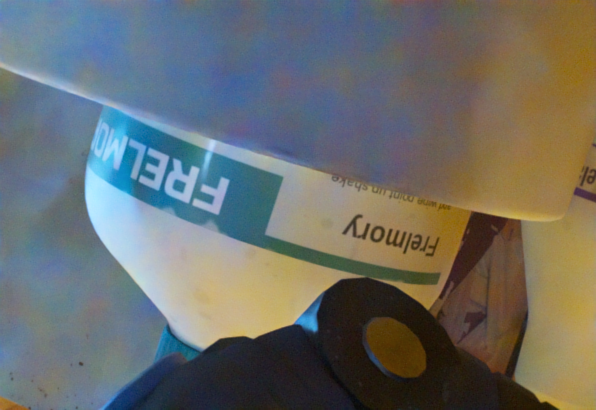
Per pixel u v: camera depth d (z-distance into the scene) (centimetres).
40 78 17.2
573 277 48.8
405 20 17.5
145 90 17.0
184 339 40.9
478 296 73.4
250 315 37.1
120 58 17.0
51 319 81.0
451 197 18.9
